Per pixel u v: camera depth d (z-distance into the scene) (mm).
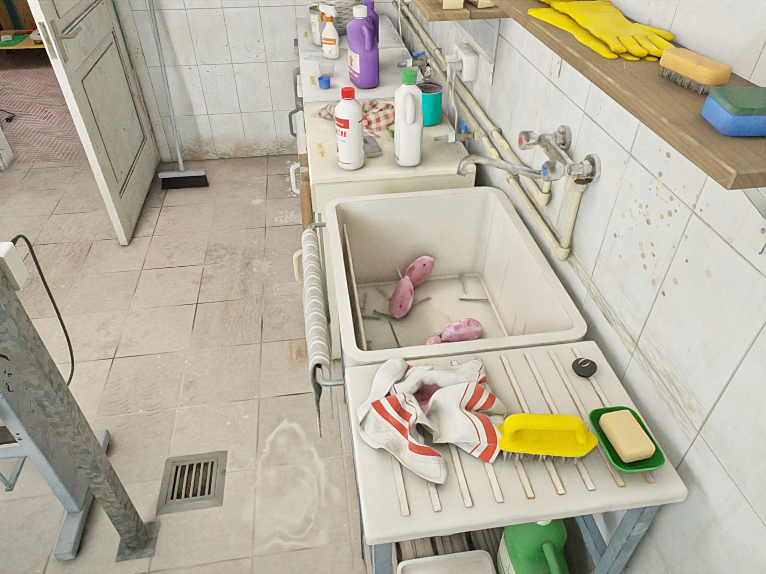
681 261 915
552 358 1091
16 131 3995
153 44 3183
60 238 2950
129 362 2260
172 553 1663
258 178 3460
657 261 979
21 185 3390
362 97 2266
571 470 903
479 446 932
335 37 2539
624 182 1059
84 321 2450
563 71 1264
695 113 657
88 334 2387
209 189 3353
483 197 1609
